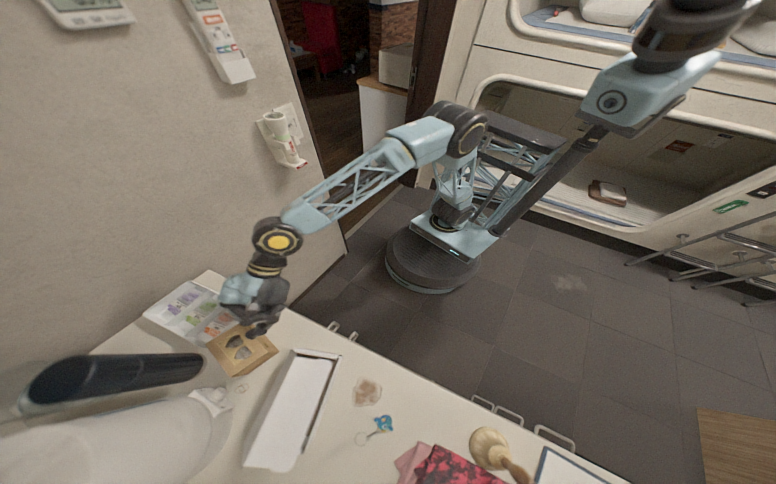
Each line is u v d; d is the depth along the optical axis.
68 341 0.517
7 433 0.418
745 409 1.255
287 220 0.390
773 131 0.966
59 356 0.519
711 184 1.915
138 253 0.533
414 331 1.384
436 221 1.068
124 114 0.392
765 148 1.611
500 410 1.176
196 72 0.438
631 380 1.303
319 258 1.345
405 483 0.424
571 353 1.370
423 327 1.402
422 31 1.156
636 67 0.422
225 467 0.434
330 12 3.100
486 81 1.239
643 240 1.661
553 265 1.752
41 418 0.457
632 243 1.758
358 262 1.649
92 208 0.426
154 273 0.590
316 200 0.993
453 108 0.459
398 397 0.519
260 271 0.418
